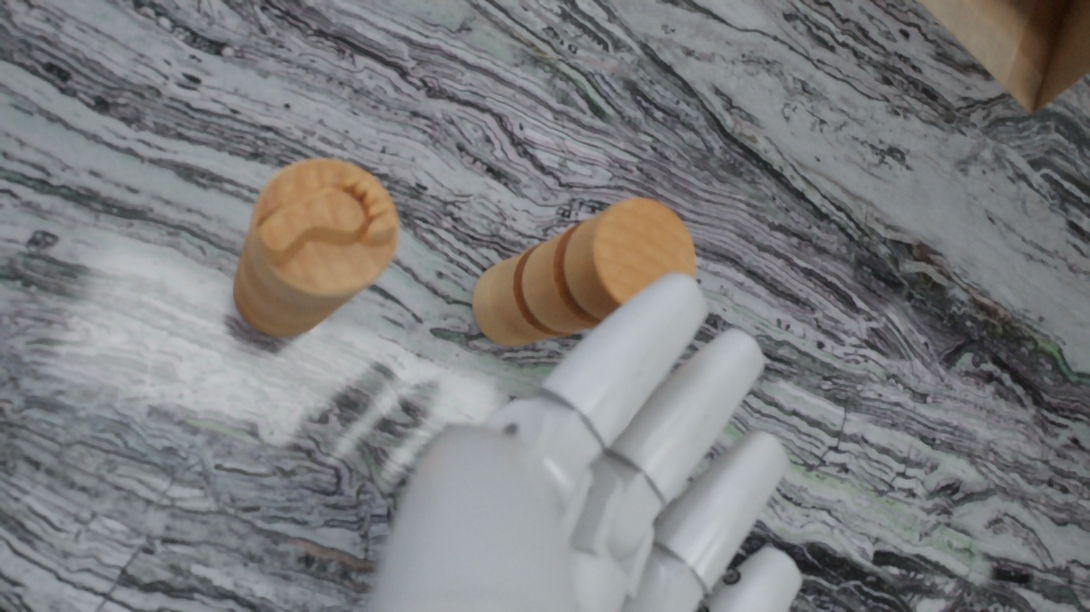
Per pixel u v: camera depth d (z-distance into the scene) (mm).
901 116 312
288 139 203
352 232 128
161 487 179
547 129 238
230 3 202
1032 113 350
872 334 286
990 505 299
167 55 194
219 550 182
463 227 221
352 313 204
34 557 167
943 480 290
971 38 339
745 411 255
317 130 207
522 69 238
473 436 63
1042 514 311
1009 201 333
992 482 301
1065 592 309
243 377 190
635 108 254
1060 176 352
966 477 296
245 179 197
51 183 178
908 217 304
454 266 218
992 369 312
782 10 291
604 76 251
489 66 233
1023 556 302
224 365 188
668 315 113
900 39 319
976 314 313
